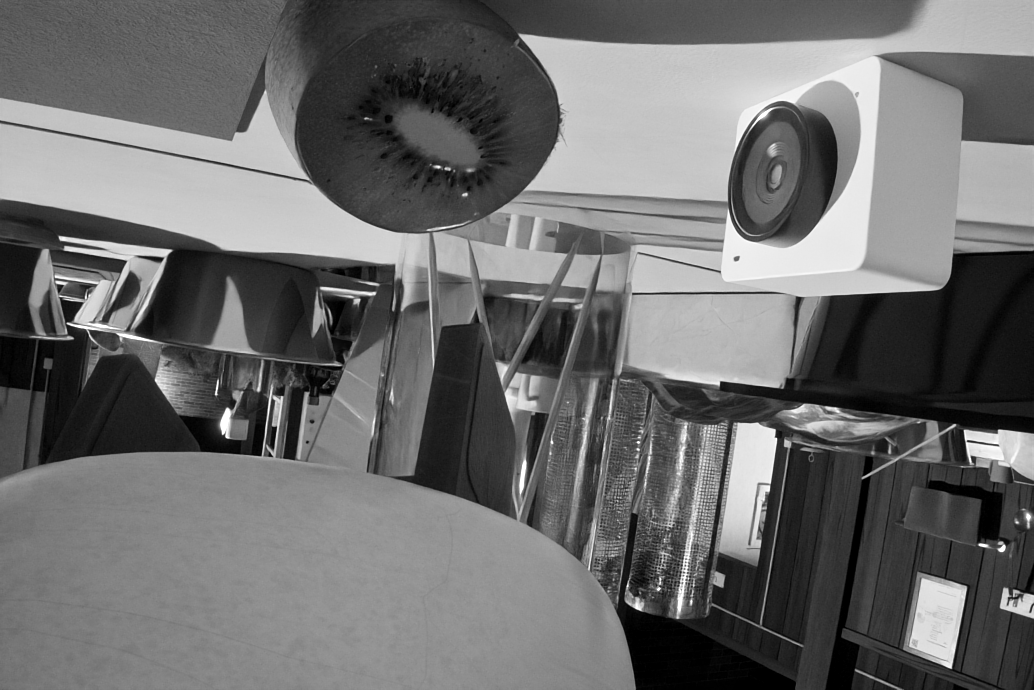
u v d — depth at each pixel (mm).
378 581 53
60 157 362
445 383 80
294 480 59
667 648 7288
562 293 731
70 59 197
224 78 204
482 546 59
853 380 325
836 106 153
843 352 334
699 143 220
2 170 421
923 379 297
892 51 141
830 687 3415
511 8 150
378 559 55
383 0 122
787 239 158
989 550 2880
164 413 98
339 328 1333
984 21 122
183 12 159
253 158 318
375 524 57
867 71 145
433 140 142
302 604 51
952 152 147
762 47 150
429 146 142
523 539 63
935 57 140
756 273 173
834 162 150
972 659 2851
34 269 766
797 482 5599
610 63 171
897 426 646
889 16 128
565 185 297
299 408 5729
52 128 299
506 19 155
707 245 379
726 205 290
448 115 139
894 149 142
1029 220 238
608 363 628
